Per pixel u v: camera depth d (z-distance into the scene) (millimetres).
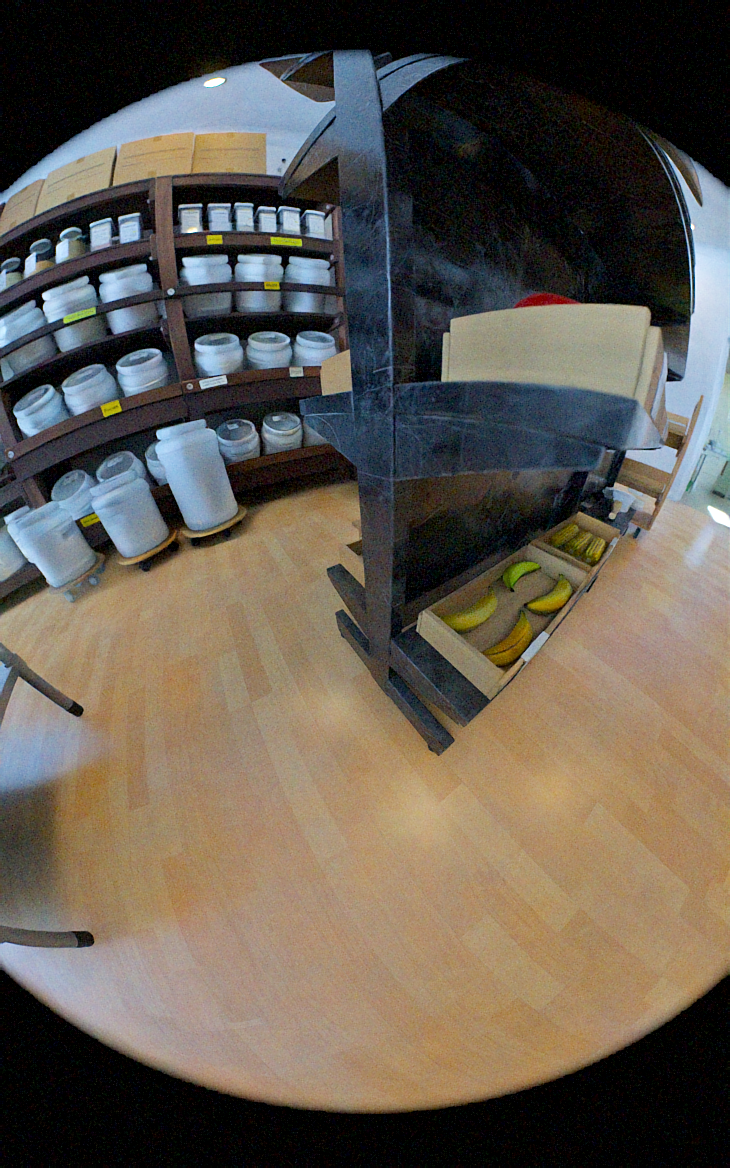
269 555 1128
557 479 590
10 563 794
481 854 305
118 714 510
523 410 116
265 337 1108
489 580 502
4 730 355
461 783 415
